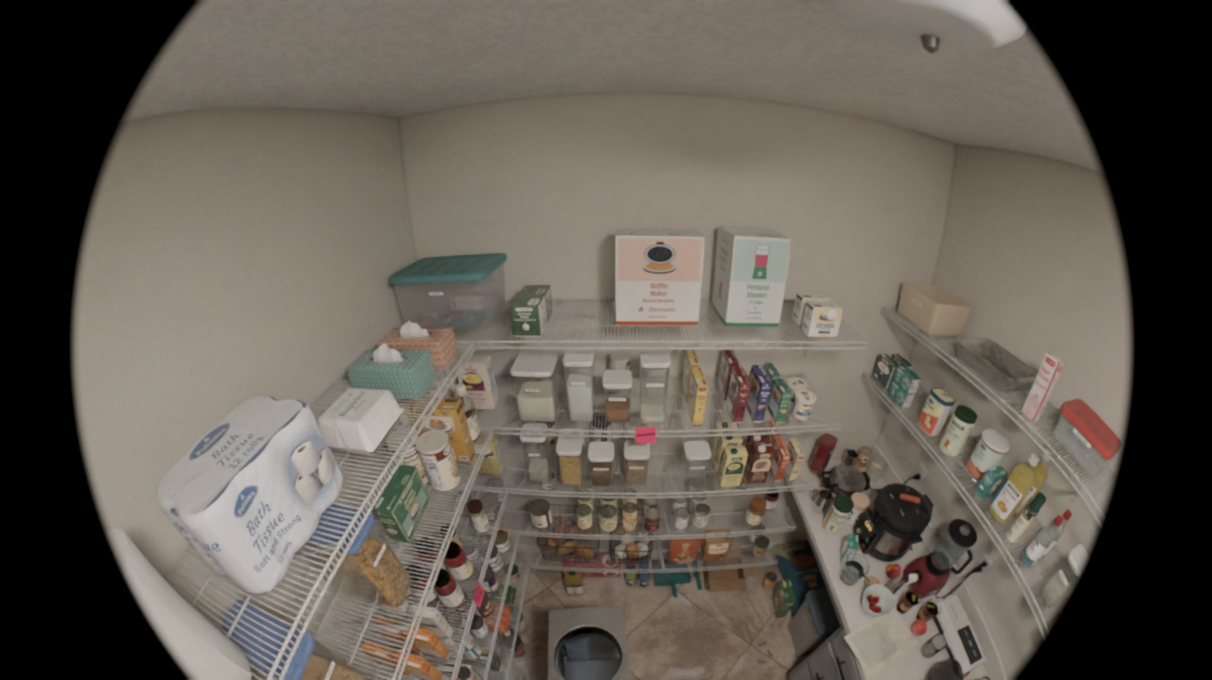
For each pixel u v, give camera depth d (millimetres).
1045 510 698
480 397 1509
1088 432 468
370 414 743
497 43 626
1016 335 954
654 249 1226
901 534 1225
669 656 1780
